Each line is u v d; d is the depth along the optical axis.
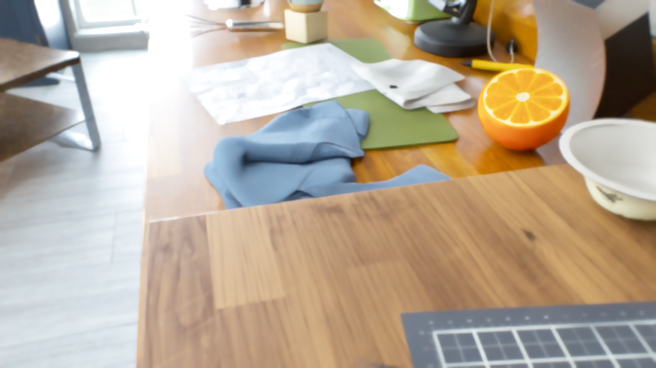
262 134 0.641
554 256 0.415
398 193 0.488
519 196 0.484
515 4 0.943
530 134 0.599
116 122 2.783
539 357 0.330
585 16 0.590
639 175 0.485
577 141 0.476
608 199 0.438
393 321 0.358
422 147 0.657
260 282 0.390
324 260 0.410
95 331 1.604
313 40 0.982
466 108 0.752
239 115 0.732
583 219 0.455
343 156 0.612
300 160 0.592
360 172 0.608
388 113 0.729
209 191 0.575
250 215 0.459
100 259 1.877
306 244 0.426
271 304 0.371
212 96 0.786
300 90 0.794
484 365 0.325
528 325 0.352
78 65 2.344
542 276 0.396
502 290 0.383
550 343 0.340
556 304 0.372
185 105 0.760
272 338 0.346
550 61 0.701
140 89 3.149
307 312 0.365
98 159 2.462
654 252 0.419
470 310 0.363
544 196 0.484
